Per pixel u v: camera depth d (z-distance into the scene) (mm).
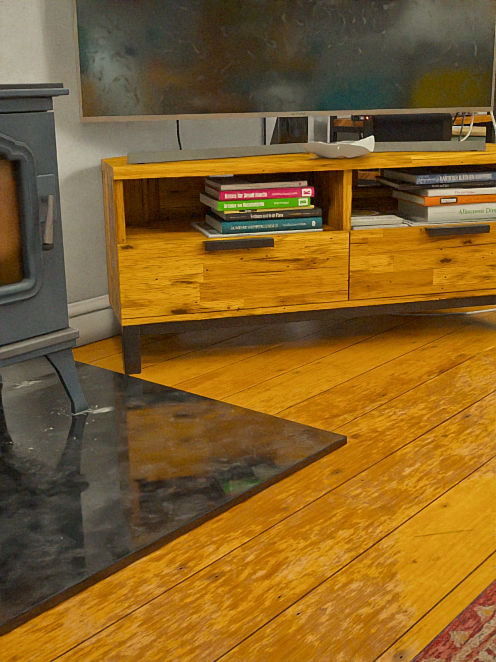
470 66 2428
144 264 2126
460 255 2341
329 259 2247
